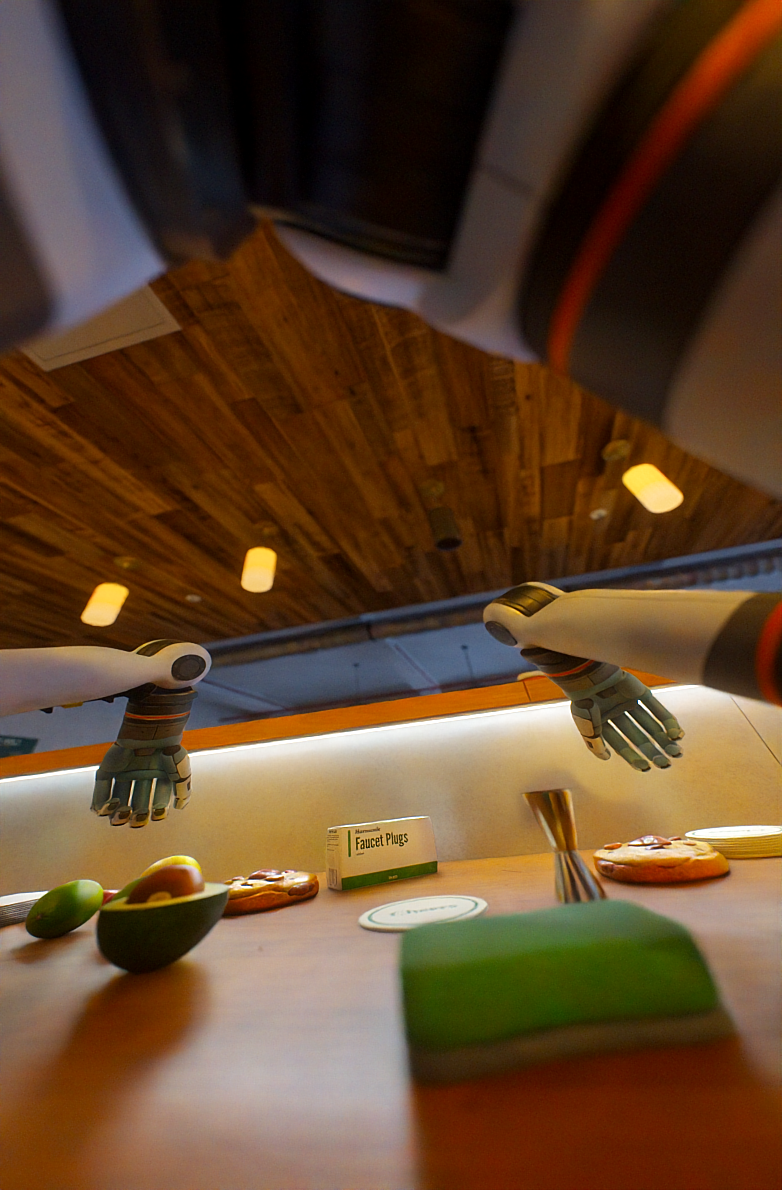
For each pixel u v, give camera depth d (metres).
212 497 1.842
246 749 0.707
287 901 0.372
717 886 0.282
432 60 0.099
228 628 3.092
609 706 0.399
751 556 3.363
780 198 0.073
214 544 2.152
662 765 0.356
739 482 2.109
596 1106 0.101
